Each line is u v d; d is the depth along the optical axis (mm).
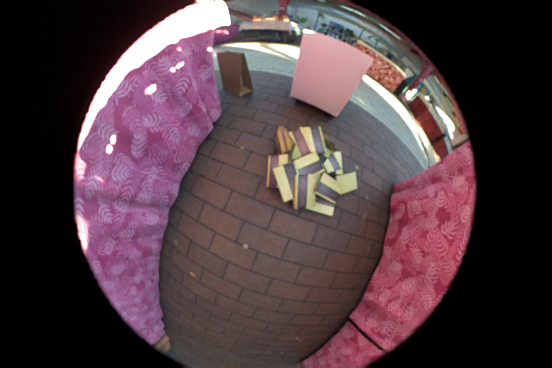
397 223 497
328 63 367
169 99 269
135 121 168
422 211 311
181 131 429
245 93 791
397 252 400
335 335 316
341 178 612
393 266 373
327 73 433
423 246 220
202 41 170
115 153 131
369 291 412
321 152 568
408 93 2080
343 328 331
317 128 579
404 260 317
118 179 165
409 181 490
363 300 410
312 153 557
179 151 461
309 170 557
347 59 286
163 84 195
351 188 628
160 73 146
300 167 562
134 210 269
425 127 1188
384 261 467
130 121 147
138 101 137
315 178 538
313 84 552
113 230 132
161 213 456
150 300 222
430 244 175
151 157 313
